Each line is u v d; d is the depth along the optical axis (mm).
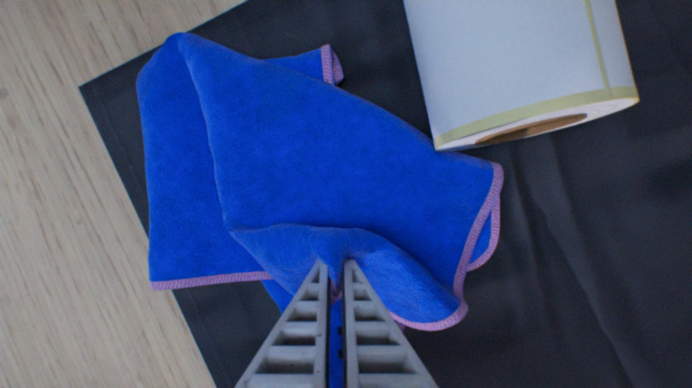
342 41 208
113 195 214
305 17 210
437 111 159
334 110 187
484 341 199
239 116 184
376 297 140
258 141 187
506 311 199
